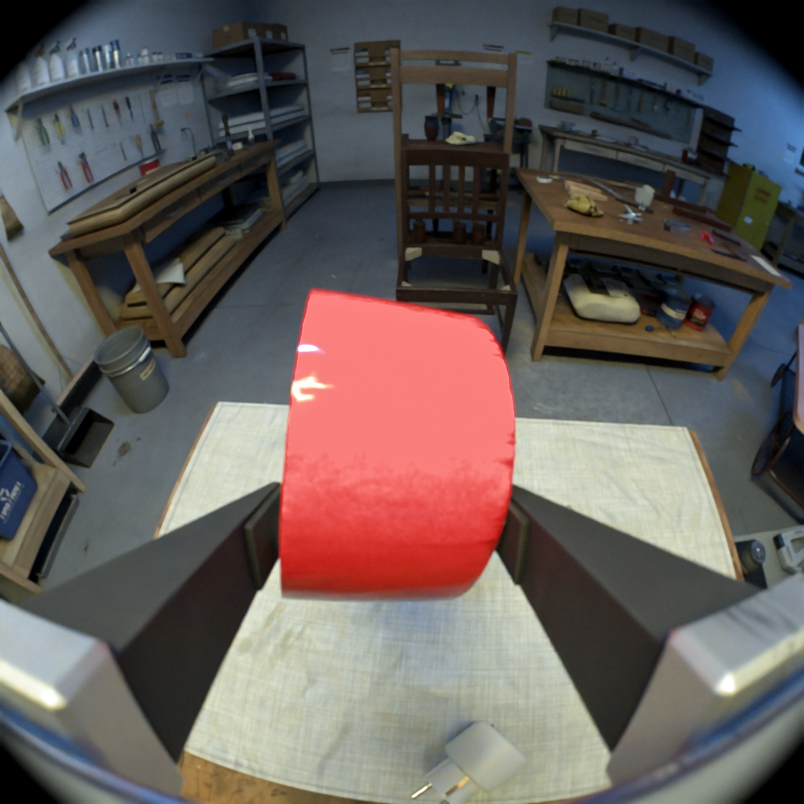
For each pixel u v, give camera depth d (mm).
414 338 94
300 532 79
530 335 1981
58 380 1556
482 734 193
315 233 3040
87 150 1343
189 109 2142
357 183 3990
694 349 1612
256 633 303
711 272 1281
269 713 252
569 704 249
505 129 1401
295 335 2029
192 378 1832
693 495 378
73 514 1265
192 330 2135
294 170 3669
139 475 1425
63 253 1441
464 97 3100
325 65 2891
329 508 79
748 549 378
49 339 1390
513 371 1790
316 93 3148
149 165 1812
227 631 61
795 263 3002
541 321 1670
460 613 317
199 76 2016
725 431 1490
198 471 426
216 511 81
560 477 410
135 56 1349
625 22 2012
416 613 319
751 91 2003
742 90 2056
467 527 87
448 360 93
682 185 3188
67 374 1623
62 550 1149
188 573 52
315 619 315
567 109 2950
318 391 80
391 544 85
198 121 2311
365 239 2884
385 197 3688
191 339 2071
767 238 3366
